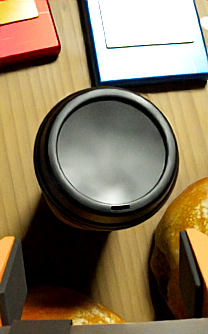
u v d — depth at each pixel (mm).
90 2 348
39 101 340
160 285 309
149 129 233
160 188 224
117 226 229
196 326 94
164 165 229
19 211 322
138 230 330
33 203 324
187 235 159
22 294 160
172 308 301
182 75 346
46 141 224
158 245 312
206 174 345
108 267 322
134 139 231
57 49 338
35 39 336
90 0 348
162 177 225
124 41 343
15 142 331
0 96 336
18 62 340
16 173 327
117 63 340
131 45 343
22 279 162
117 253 325
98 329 95
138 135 232
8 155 329
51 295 277
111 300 318
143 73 341
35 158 232
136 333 93
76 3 360
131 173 226
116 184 224
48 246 320
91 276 319
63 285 316
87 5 347
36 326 95
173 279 298
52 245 320
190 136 349
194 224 286
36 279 314
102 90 233
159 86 354
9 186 324
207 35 369
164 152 231
